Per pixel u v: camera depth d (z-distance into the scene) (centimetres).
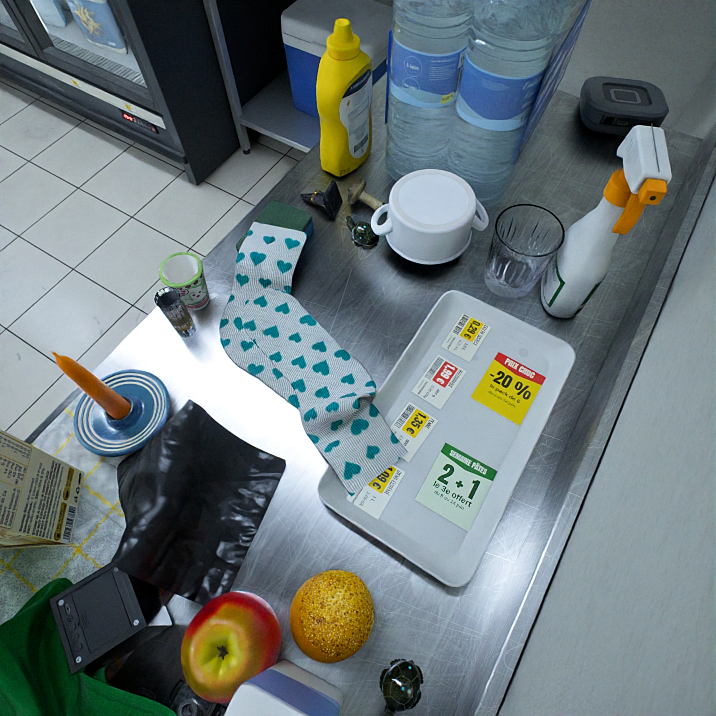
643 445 35.8
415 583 46.0
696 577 21.4
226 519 48.1
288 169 201.1
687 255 53.0
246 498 49.3
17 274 176.8
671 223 62.2
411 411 53.7
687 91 152.9
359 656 43.2
